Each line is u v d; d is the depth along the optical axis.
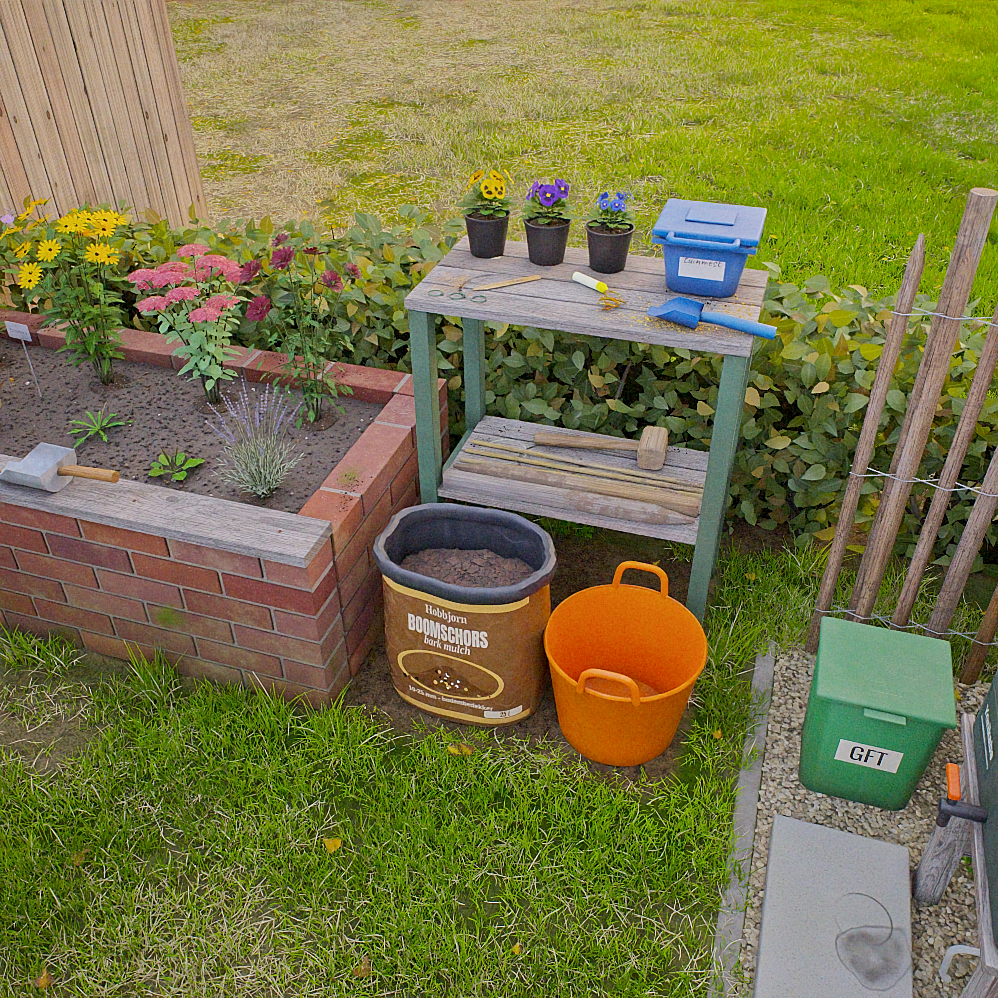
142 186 3.580
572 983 1.551
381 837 1.758
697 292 1.831
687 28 7.280
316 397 2.198
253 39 7.077
